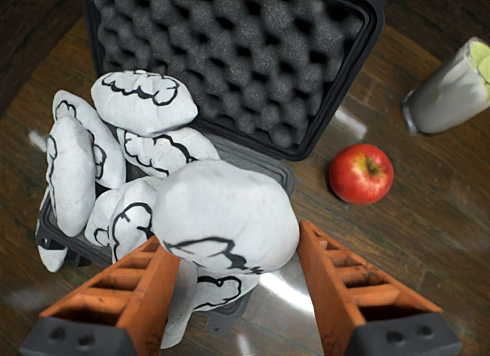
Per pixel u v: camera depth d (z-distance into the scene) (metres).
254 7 0.148
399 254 0.302
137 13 0.165
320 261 0.092
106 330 0.057
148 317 0.074
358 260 0.090
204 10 0.152
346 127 0.327
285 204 0.093
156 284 0.085
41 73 0.313
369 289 0.074
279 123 0.209
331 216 0.305
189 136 0.202
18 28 0.245
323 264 0.089
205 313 0.209
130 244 0.146
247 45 0.160
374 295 0.072
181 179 0.070
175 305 0.148
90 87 0.313
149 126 0.176
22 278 0.263
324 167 0.315
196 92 0.206
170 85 0.177
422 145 0.332
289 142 0.219
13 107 0.301
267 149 0.228
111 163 0.192
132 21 0.179
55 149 0.157
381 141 0.328
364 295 0.072
